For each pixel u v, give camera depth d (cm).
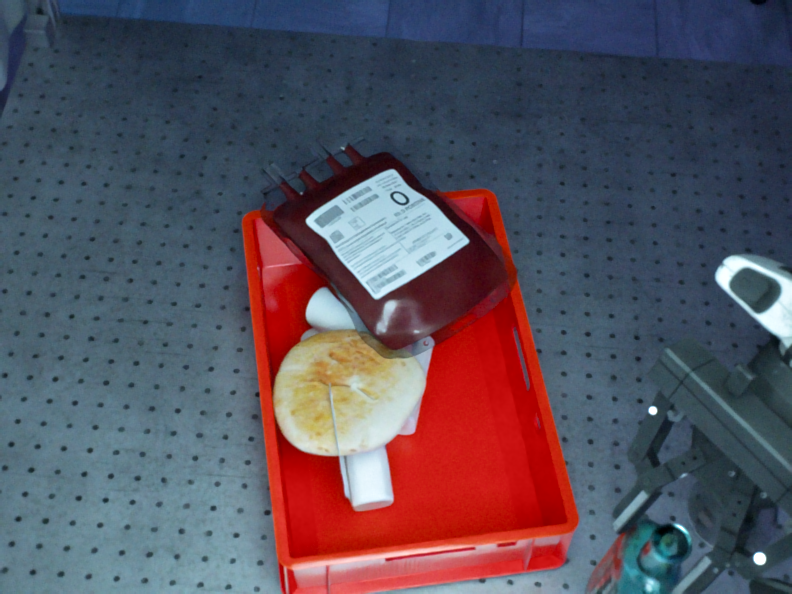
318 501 117.8
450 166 142.5
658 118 147.8
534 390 116.5
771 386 76.5
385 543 115.6
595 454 121.8
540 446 115.9
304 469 119.6
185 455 120.4
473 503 118.2
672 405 82.8
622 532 85.9
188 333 128.4
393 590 113.2
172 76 149.2
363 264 118.8
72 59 150.3
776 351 77.5
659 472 83.1
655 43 285.1
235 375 125.7
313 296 124.4
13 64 245.2
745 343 129.8
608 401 125.3
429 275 118.9
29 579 112.7
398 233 120.9
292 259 132.9
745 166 143.9
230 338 128.2
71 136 143.3
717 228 138.5
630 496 84.8
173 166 141.2
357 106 147.4
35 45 150.9
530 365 117.9
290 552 108.9
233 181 140.2
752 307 77.3
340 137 144.5
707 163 144.0
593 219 138.7
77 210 137.1
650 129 146.7
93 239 135.5
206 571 113.7
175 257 133.9
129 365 126.0
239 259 134.0
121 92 147.5
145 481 118.6
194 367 126.1
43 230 135.4
